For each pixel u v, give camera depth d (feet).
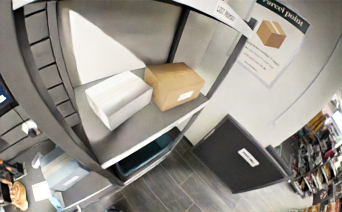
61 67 0.972
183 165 4.774
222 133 3.318
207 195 4.039
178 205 3.572
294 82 1.657
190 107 1.726
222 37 2.634
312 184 2.937
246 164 3.031
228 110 3.385
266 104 2.403
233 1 1.906
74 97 1.381
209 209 3.612
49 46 0.733
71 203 0.961
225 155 3.556
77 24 0.862
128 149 1.092
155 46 1.955
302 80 1.475
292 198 3.982
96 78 1.601
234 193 4.120
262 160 2.557
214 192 4.174
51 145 1.360
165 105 1.447
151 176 4.133
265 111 2.476
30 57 0.167
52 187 0.767
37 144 1.221
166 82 1.363
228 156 3.475
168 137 3.308
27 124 0.882
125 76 1.394
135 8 1.187
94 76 1.550
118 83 1.280
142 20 1.401
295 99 1.739
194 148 4.564
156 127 1.350
